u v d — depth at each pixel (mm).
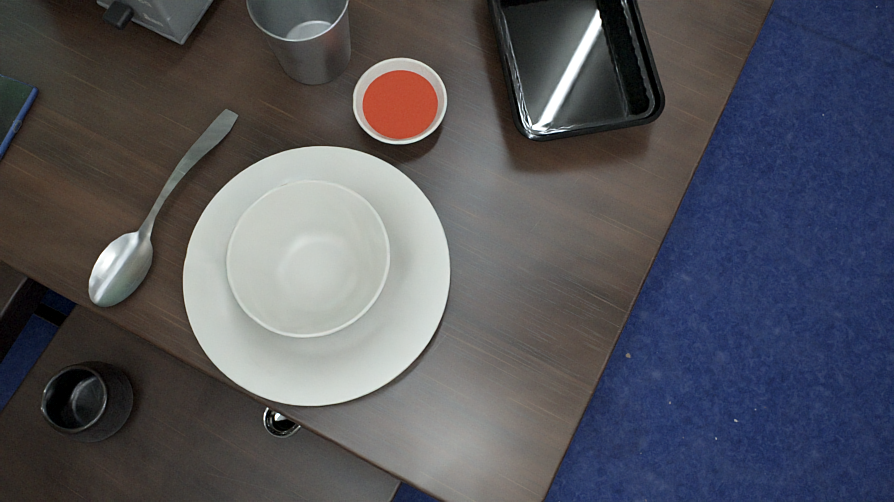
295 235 605
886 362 1344
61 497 858
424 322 590
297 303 594
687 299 1374
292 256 606
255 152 646
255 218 576
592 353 600
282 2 640
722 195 1427
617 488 1288
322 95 660
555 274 617
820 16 1527
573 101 657
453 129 651
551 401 590
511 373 596
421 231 611
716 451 1304
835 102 1477
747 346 1351
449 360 599
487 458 579
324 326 556
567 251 622
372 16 680
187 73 666
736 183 1433
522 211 632
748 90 1484
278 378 581
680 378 1337
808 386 1333
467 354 600
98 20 680
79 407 877
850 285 1381
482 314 609
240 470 865
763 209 1419
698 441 1308
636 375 1338
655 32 676
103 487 861
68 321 911
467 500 571
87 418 874
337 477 863
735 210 1419
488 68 666
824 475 1293
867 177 1436
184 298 592
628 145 647
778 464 1298
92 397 880
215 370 597
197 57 670
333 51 620
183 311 610
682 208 1420
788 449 1304
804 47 1509
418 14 681
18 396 888
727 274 1386
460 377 595
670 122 653
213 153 646
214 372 597
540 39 673
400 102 640
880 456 1301
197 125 652
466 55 670
